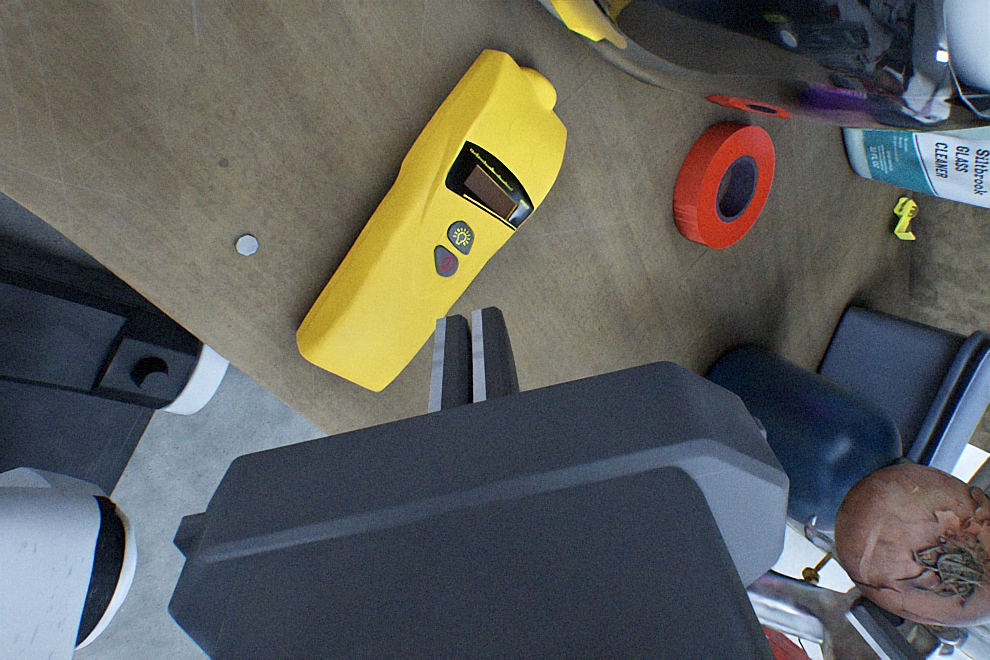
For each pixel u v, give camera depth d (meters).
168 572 1.292
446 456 0.114
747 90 0.411
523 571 0.095
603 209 0.367
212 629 0.118
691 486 0.104
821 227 0.556
